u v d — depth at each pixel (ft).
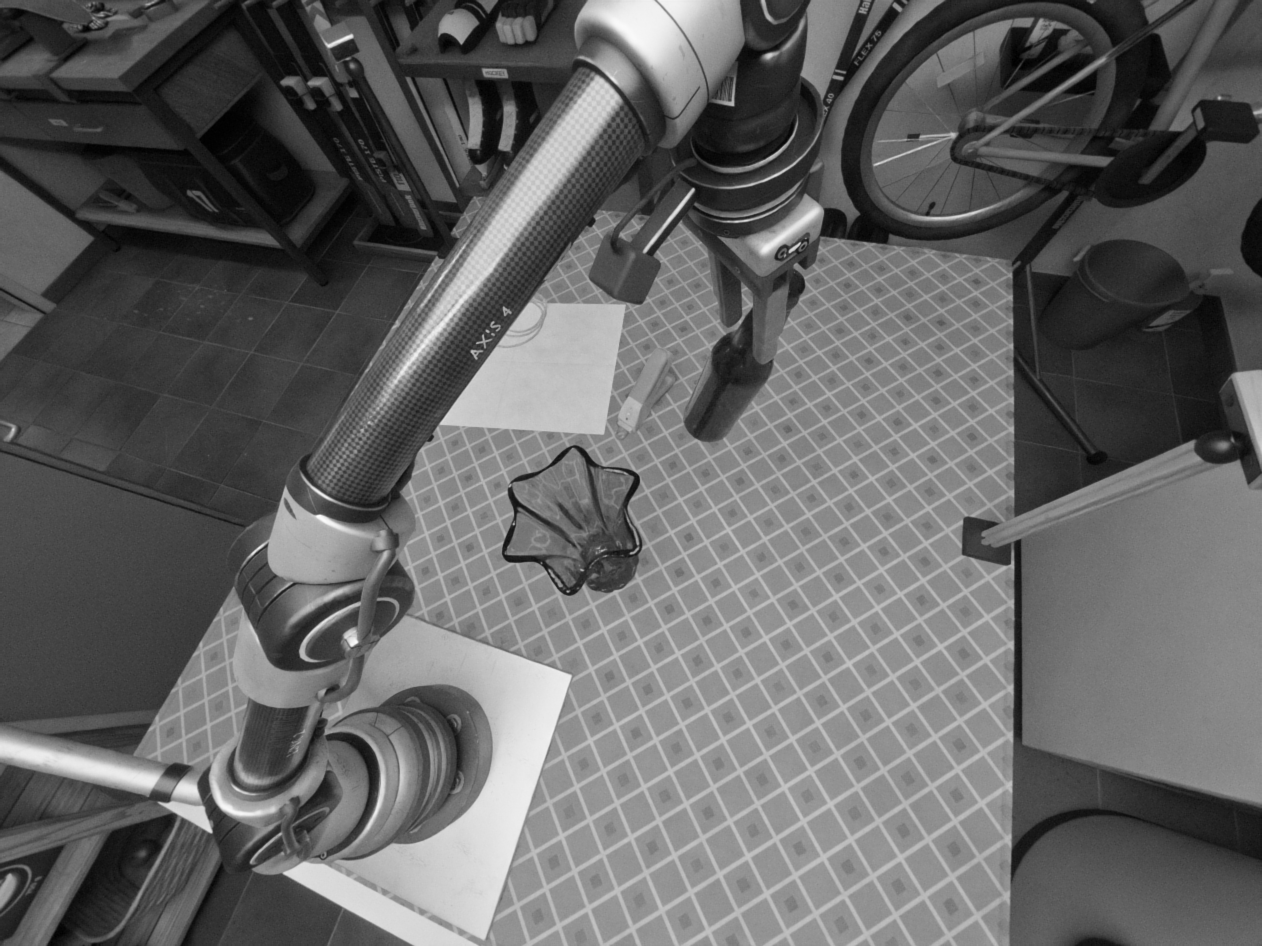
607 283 0.698
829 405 2.458
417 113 4.427
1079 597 3.385
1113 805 3.547
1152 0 2.283
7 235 6.918
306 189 6.675
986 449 2.265
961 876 1.639
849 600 2.058
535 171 0.466
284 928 3.820
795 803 1.783
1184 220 4.442
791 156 0.634
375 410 0.524
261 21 4.987
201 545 4.063
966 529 2.090
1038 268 5.333
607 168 0.484
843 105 4.457
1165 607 2.728
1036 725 3.490
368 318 6.604
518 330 2.910
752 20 0.452
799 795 1.791
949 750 1.794
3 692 3.026
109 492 3.349
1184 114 3.757
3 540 2.876
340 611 0.619
